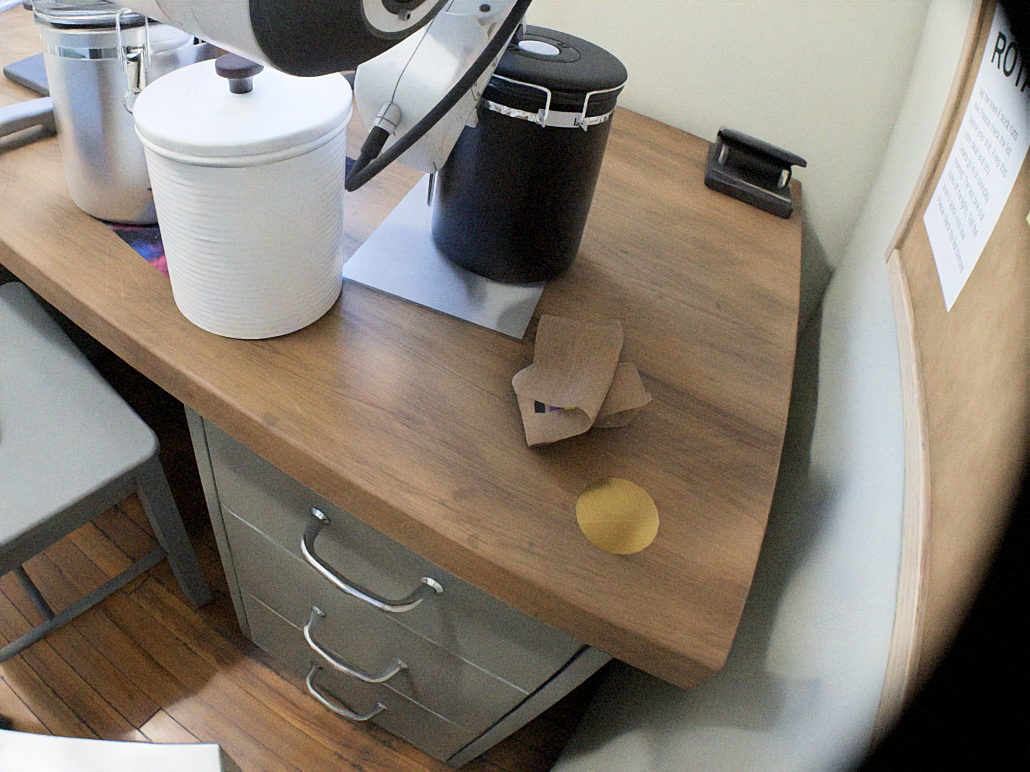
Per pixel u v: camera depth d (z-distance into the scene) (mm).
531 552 314
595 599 288
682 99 736
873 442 367
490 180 438
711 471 347
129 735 783
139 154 496
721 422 378
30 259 506
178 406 1336
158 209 409
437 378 415
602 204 590
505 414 391
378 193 590
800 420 602
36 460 682
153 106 377
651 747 455
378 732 812
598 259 520
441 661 542
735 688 374
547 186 427
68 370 796
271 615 775
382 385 410
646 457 360
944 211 328
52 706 803
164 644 921
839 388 507
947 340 274
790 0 572
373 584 530
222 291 414
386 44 194
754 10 611
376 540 481
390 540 468
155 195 401
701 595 281
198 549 1073
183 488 1176
